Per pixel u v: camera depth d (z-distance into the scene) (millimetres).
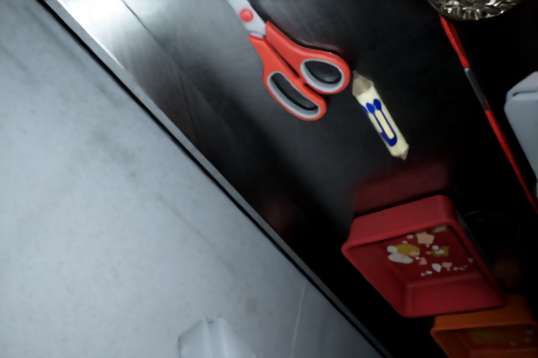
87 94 414
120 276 389
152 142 467
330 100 401
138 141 451
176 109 390
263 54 368
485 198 448
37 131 362
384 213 483
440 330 570
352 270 601
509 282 543
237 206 559
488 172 422
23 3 384
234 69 399
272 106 421
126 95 454
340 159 453
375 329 609
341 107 404
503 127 382
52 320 329
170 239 450
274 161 476
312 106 411
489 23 320
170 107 384
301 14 347
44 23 396
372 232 471
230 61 394
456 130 395
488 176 426
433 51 345
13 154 340
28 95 364
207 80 415
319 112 399
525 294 554
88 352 345
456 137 401
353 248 502
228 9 357
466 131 393
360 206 500
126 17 370
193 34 382
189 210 485
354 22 342
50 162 363
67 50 409
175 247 452
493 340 648
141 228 423
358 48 357
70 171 376
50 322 328
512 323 520
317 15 344
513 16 313
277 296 577
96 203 389
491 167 417
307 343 605
